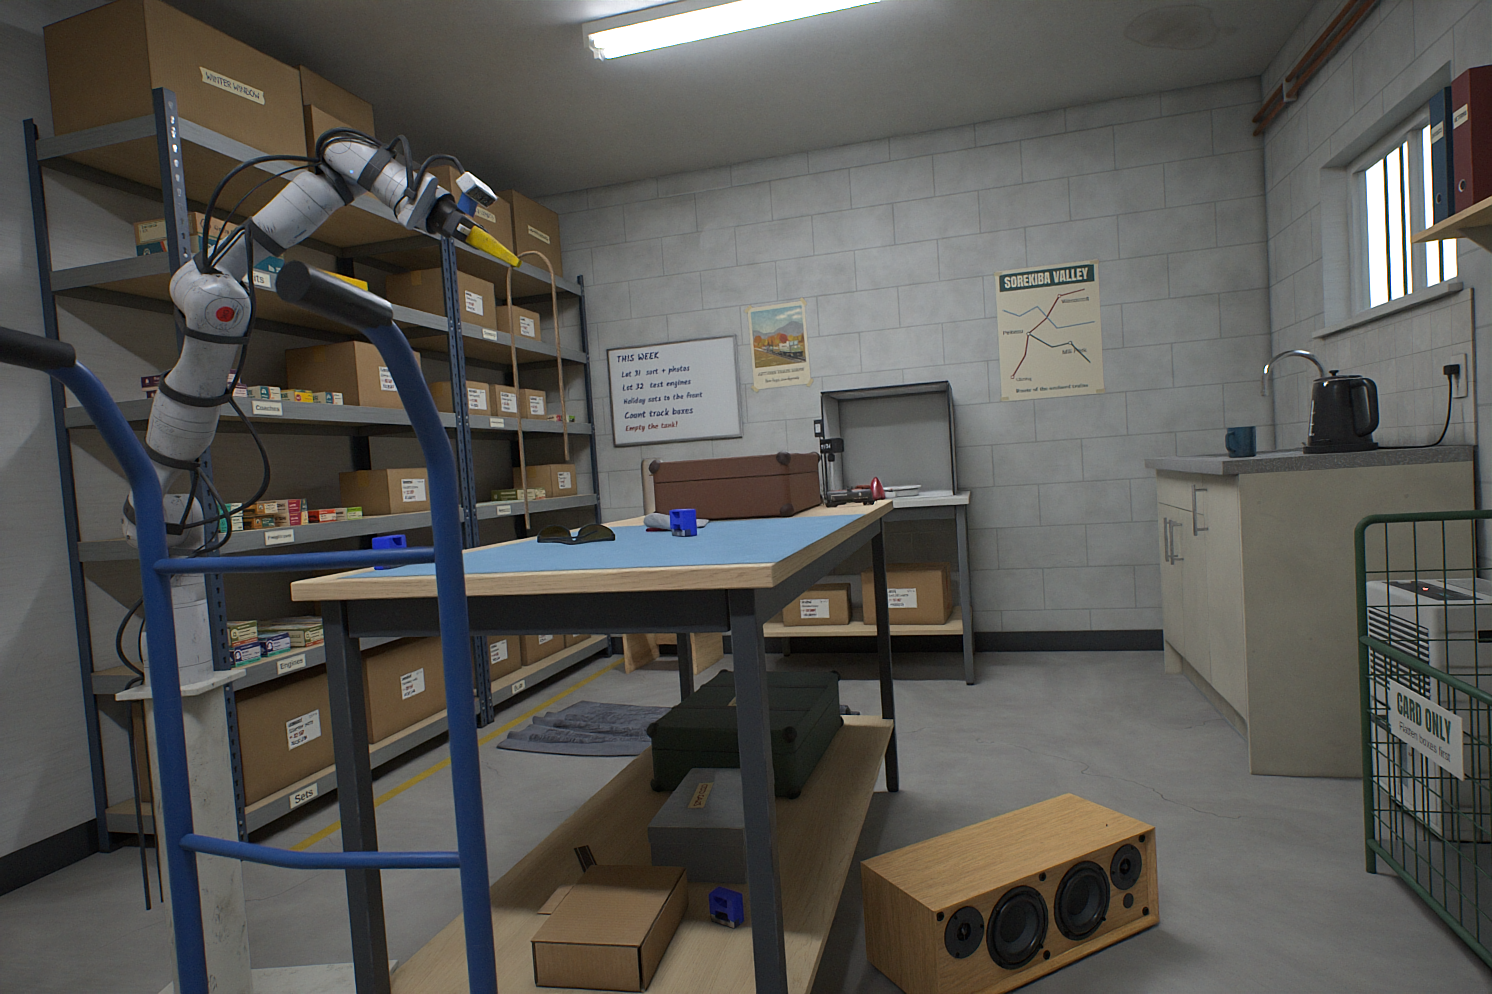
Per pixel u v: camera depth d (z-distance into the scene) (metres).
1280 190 3.518
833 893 1.482
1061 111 3.891
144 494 0.850
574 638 4.397
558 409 4.655
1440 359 2.368
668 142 3.978
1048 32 3.173
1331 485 2.319
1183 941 1.638
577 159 4.112
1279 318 3.610
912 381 4.143
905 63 3.344
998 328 4.021
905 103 3.721
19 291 2.306
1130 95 3.799
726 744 1.947
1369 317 2.717
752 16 2.836
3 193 2.281
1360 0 2.734
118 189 2.572
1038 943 1.559
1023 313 3.988
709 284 4.384
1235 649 2.502
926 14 2.984
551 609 1.135
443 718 3.174
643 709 3.489
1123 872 1.677
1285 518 2.354
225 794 1.486
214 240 2.351
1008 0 2.928
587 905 1.357
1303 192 3.280
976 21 3.056
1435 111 1.946
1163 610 3.496
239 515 2.392
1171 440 3.855
